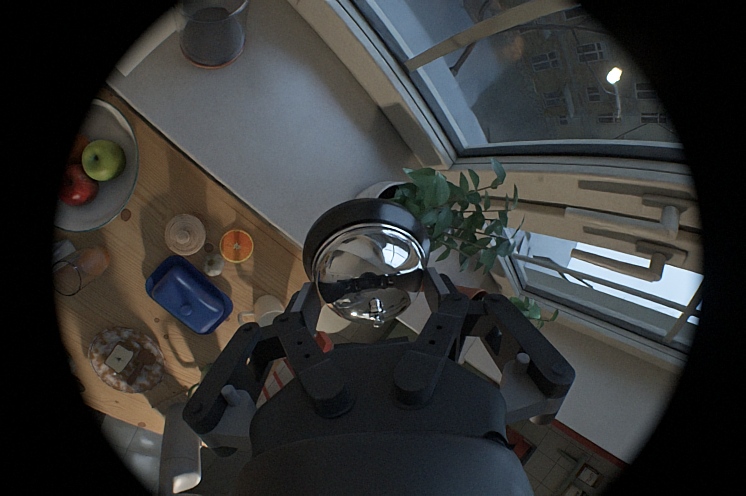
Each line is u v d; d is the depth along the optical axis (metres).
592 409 0.483
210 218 0.461
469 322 0.114
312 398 0.065
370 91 0.369
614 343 0.488
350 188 0.446
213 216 0.463
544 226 0.374
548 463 1.050
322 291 0.152
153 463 1.069
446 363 0.082
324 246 0.151
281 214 0.393
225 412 0.074
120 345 0.386
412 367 0.072
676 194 0.161
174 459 0.344
